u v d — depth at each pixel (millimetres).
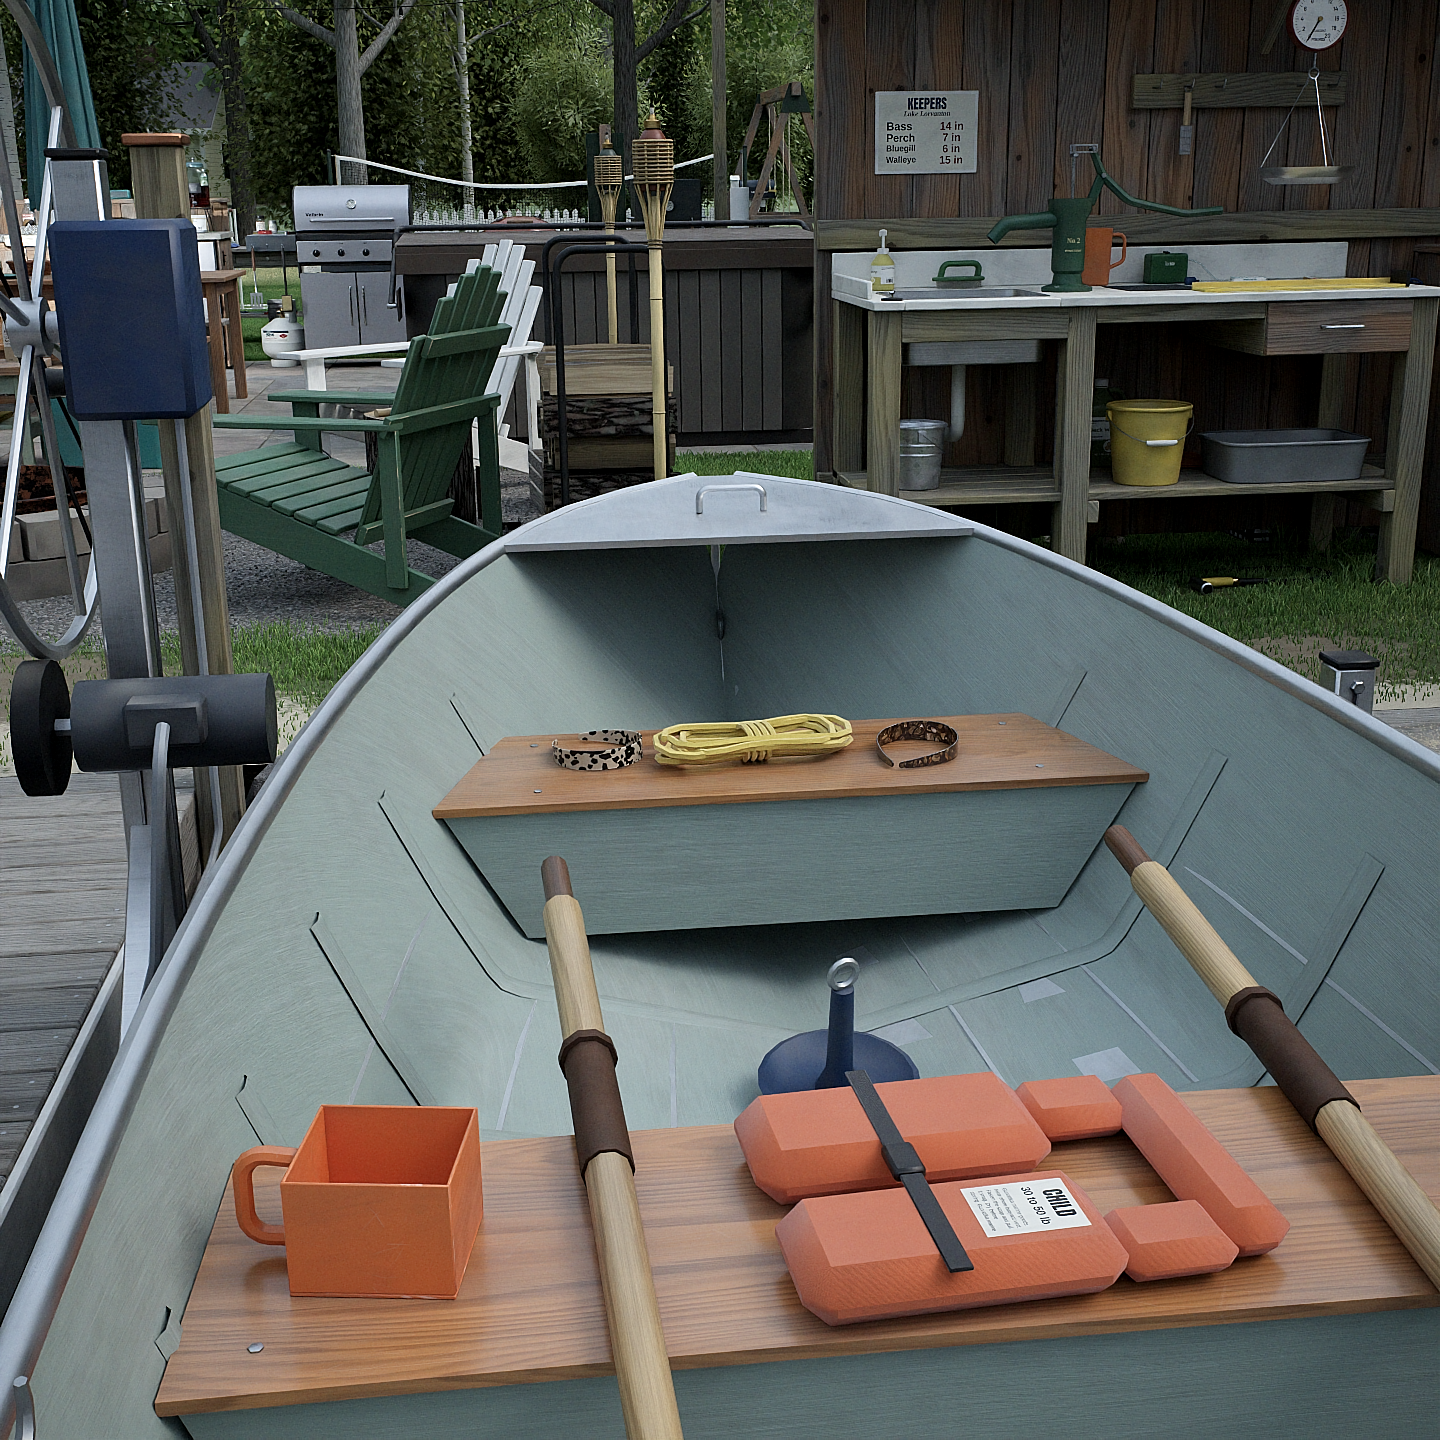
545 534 2989
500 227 9258
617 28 29410
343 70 25165
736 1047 2439
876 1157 1533
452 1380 1336
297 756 2127
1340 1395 1451
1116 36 5643
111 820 3660
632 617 3192
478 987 2371
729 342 8650
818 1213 1436
